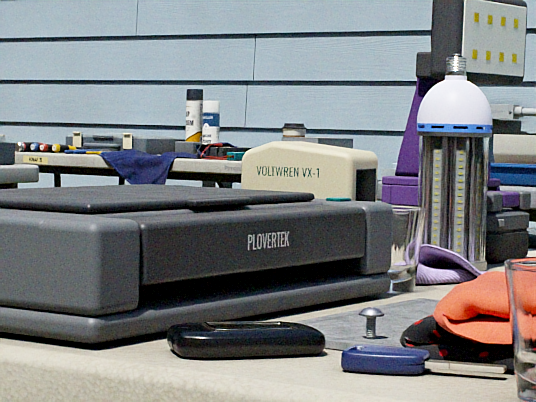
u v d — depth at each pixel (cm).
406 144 133.0
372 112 519.8
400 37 513.3
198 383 67.2
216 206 89.3
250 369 69.0
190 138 544.7
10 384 73.5
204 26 559.2
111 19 584.8
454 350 70.8
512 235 128.8
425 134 118.4
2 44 618.9
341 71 526.1
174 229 78.3
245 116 550.3
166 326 78.2
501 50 130.4
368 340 76.2
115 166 497.1
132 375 69.3
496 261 127.2
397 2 513.2
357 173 107.8
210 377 67.3
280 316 88.5
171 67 568.7
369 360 68.1
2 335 78.0
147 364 69.8
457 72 119.1
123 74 581.9
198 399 67.0
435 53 125.8
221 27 554.8
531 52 485.8
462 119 117.0
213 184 559.8
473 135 117.3
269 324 74.7
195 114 544.2
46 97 605.6
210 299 82.0
